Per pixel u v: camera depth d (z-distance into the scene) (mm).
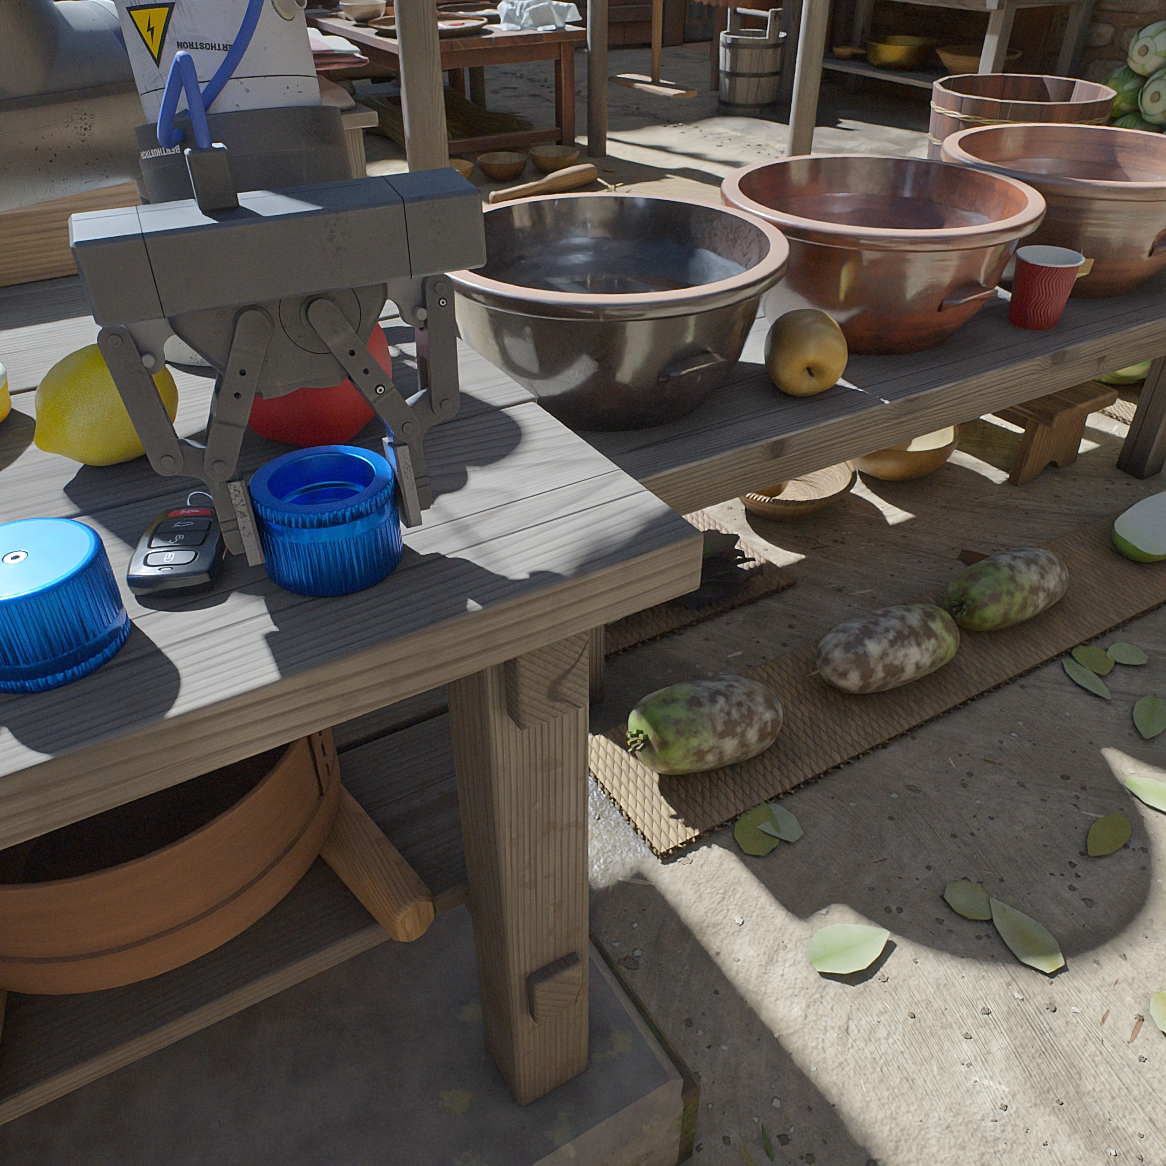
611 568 444
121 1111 720
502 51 3340
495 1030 708
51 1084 559
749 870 1041
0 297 729
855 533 1573
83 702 370
